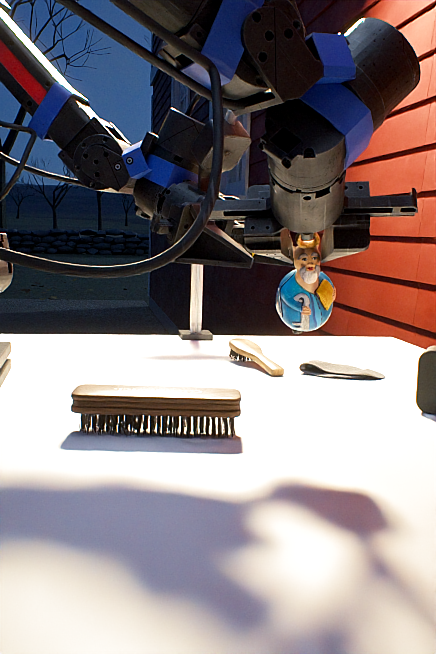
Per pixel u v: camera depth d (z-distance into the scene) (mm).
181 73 510
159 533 543
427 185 1765
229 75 484
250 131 3702
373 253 2102
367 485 660
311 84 504
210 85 517
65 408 903
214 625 420
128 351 1326
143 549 516
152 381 1075
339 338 1567
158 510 587
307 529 559
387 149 2001
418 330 1823
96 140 856
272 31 489
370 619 432
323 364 1183
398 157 1950
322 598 455
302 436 811
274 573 486
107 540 529
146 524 559
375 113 533
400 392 1051
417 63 543
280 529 557
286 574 485
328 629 420
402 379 1146
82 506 591
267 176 3333
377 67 529
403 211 627
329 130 525
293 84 499
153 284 8987
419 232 1804
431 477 688
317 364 1176
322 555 515
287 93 498
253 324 3612
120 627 416
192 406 782
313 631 417
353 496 632
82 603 441
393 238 1977
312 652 397
